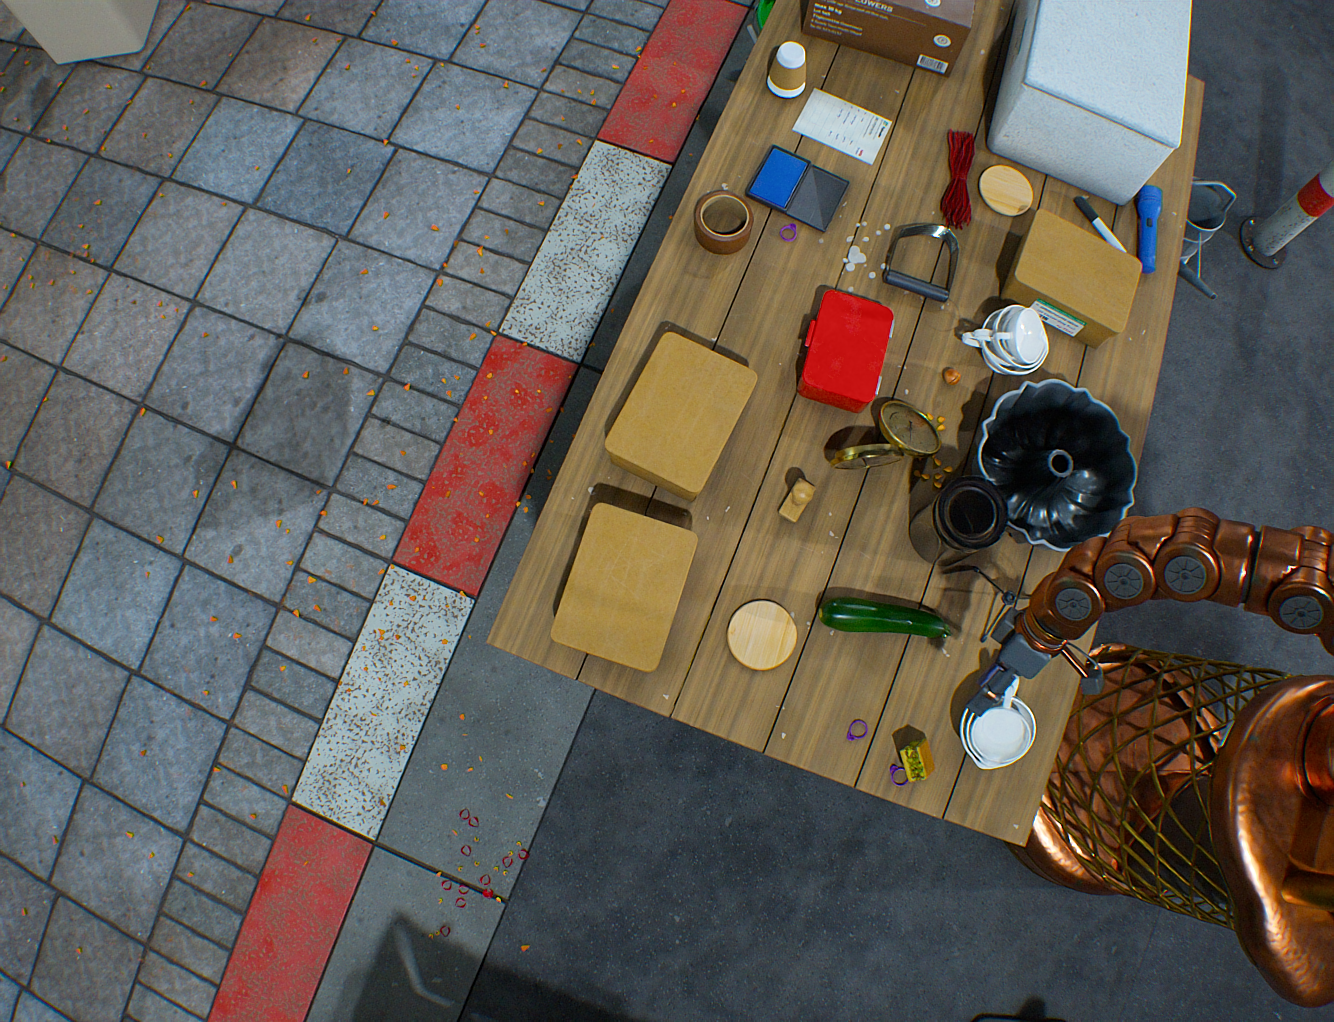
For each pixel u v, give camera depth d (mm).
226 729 2095
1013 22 1671
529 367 2303
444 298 2344
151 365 2291
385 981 1968
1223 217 2220
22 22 2277
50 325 2314
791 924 2023
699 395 1381
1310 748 1172
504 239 2384
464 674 2135
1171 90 1392
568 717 2119
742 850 2060
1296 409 2337
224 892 2003
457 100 2482
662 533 1334
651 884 2038
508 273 2362
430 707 2124
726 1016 1971
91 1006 1915
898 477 1454
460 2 2565
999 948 2012
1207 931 2016
